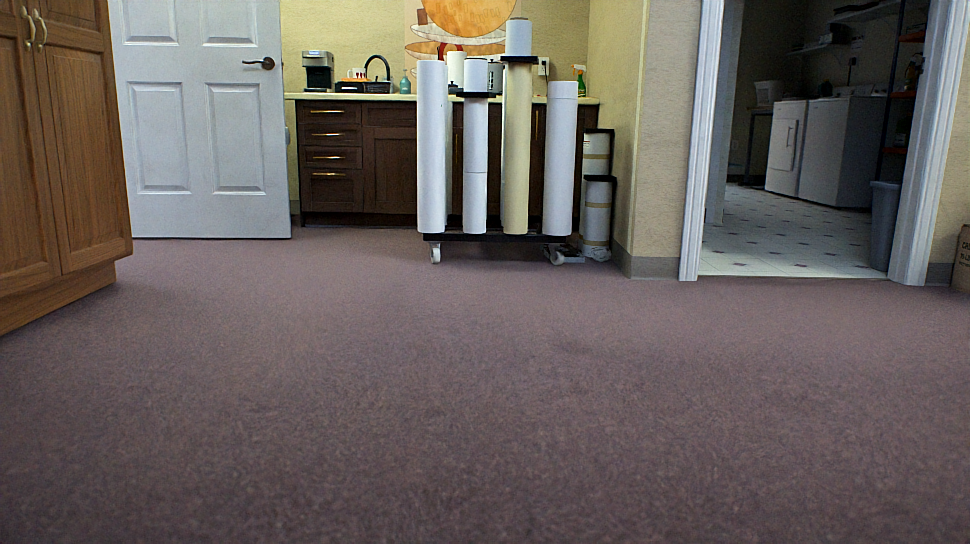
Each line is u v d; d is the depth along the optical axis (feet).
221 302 7.499
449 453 4.188
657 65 8.377
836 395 5.203
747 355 6.091
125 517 3.428
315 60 12.636
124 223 7.907
